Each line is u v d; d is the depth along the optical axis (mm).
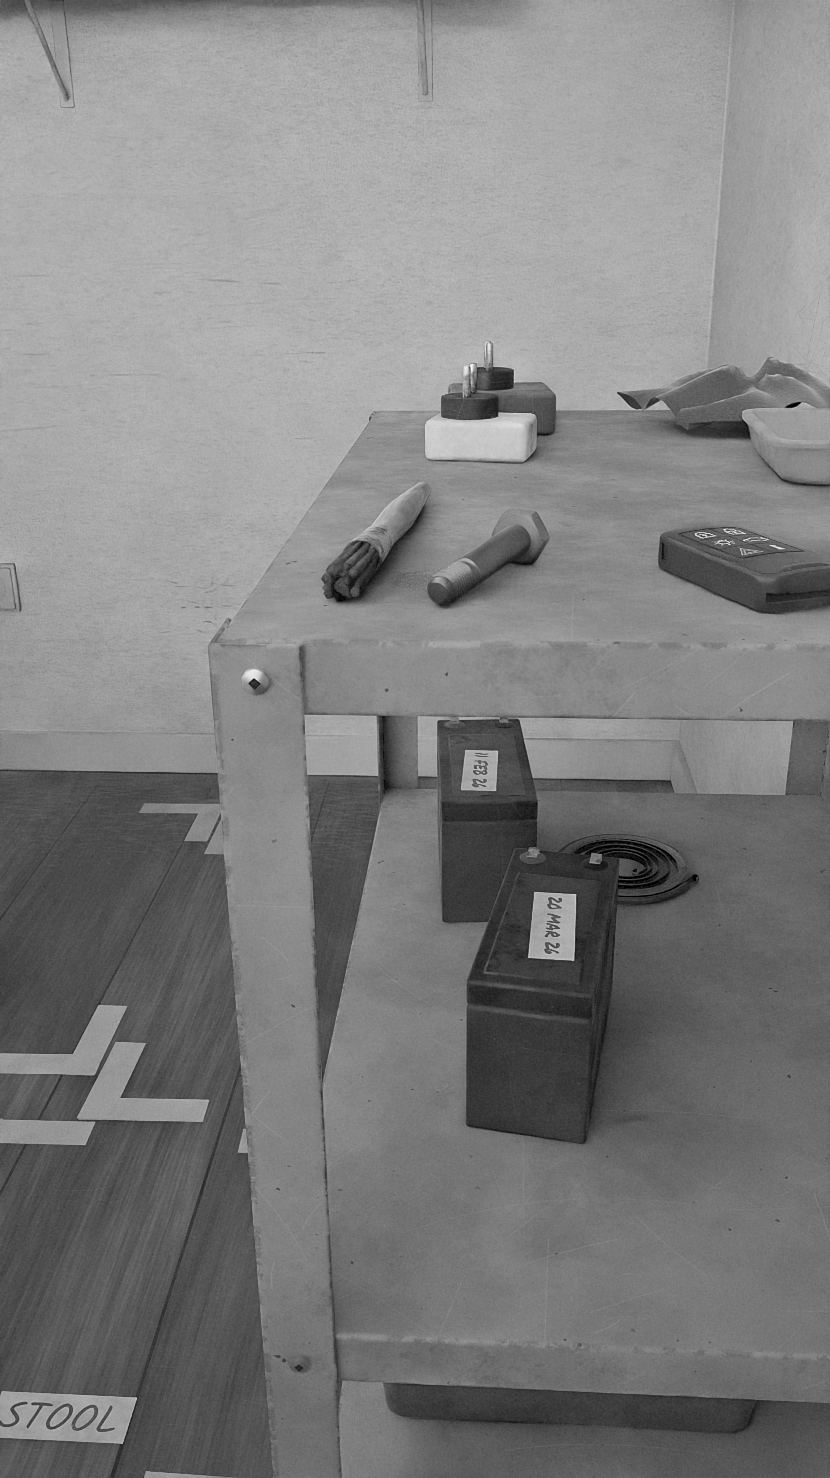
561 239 1750
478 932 851
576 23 1647
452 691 424
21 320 1837
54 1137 1252
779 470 662
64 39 1689
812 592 453
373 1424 792
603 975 686
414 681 423
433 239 1760
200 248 1784
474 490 657
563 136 1700
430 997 780
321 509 616
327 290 1795
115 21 1680
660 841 962
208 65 1693
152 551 1960
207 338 1831
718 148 1694
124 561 1969
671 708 421
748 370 1507
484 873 848
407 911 879
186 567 1967
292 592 476
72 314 1830
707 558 466
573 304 1782
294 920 459
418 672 422
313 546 544
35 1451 930
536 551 504
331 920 1641
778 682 415
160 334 1833
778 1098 687
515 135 1703
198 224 1772
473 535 561
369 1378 550
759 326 1446
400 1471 762
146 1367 998
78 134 1736
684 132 1689
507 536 491
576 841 961
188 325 1825
